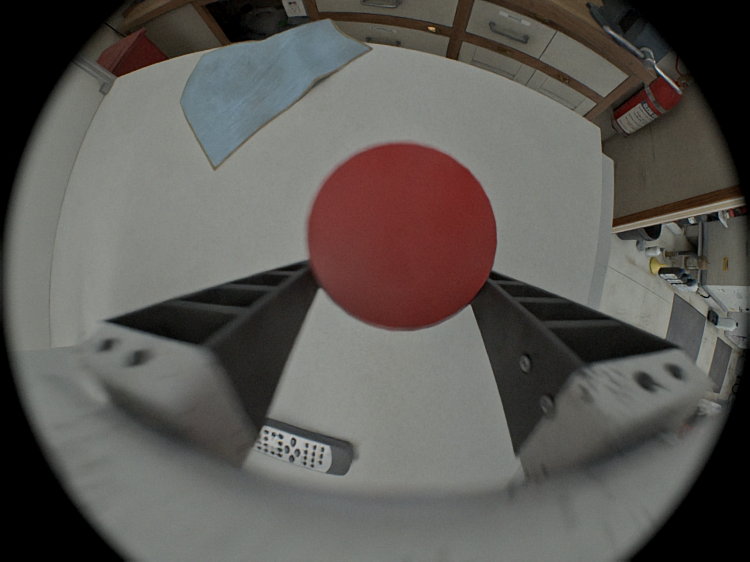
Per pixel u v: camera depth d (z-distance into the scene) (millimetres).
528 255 265
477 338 269
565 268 262
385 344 274
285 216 279
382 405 274
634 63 246
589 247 260
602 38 247
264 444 259
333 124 276
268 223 280
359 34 555
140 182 294
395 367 273
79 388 115
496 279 82
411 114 271
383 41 570
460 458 270
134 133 297
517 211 265
